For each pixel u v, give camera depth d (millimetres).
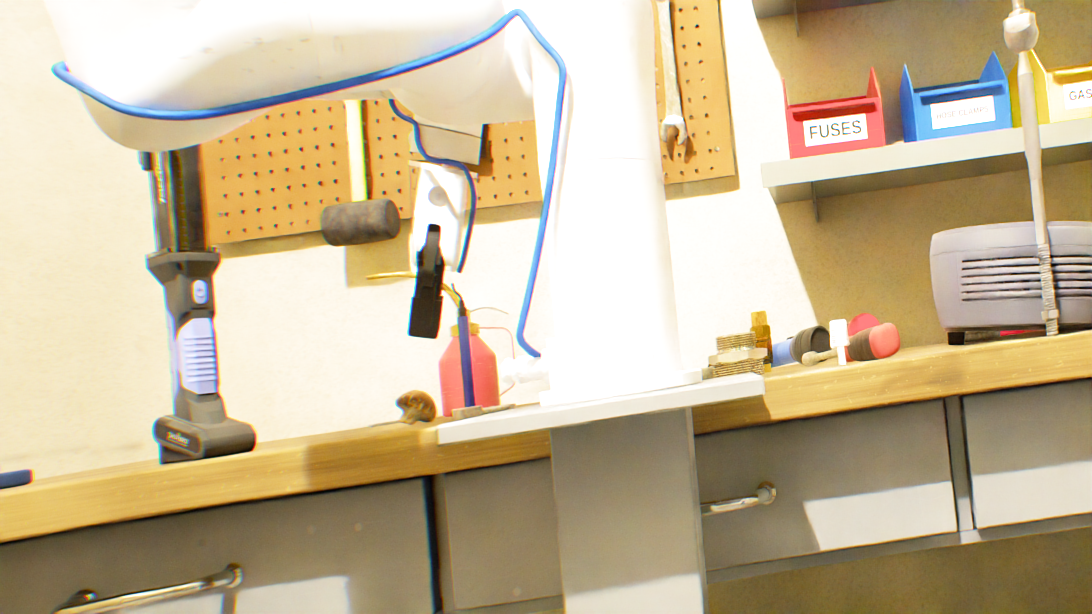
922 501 902
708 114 1452
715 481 897
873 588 1460
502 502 891
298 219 1428
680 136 1421
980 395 908
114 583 878
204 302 906
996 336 1209
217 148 1428
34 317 1436
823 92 1483
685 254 1468
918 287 1477
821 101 1461
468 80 670
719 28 1457
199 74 579
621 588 653
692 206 1471
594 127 667
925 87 1469
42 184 1443
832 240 1476
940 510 903
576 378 666
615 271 665
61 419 1432
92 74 596
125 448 1433
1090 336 856
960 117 1249
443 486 903
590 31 665
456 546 888
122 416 1435
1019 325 917
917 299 1477
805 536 898
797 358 1218
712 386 611
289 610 881
